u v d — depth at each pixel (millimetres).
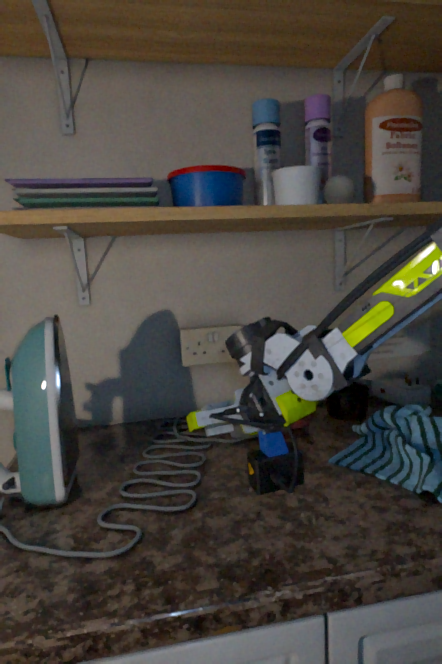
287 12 754
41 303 931
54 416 627
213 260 988
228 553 515
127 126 915
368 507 598
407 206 792
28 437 626
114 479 717
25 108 875
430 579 482
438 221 340
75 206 757
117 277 953
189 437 851
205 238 978
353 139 1012
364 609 477
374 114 866
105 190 727
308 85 975
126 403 995
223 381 1032
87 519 602
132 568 497
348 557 498
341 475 693
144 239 953
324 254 1036
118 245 945
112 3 706
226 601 443
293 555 506
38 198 709
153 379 999
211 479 701
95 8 717
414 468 671
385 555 498
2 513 628
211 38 826
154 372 997
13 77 863
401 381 1064
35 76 870
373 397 1092
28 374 629
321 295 1049
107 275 949
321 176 855
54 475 629
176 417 1012
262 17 765
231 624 442
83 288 928
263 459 525
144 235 952
